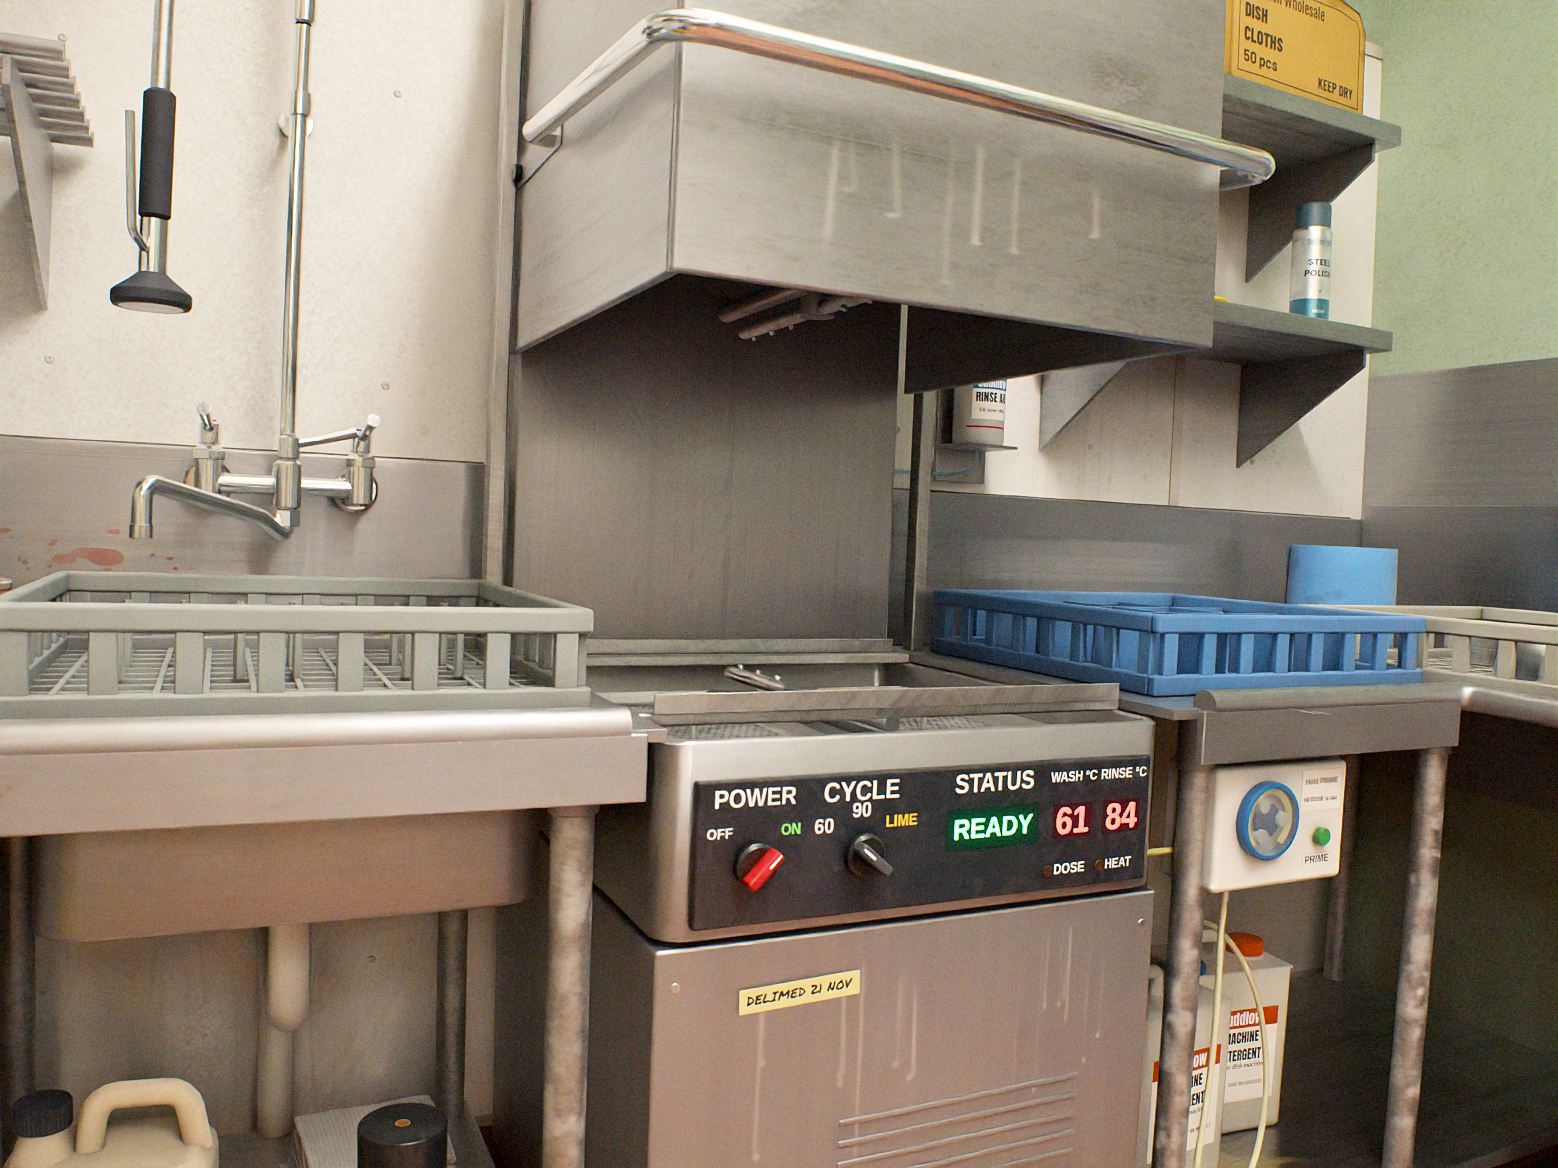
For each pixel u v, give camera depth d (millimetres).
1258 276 2303
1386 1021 2154
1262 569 2307
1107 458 2162
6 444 1398
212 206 1508
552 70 1425
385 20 1586
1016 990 1260
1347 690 1420
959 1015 1230
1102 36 1215
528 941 1508
